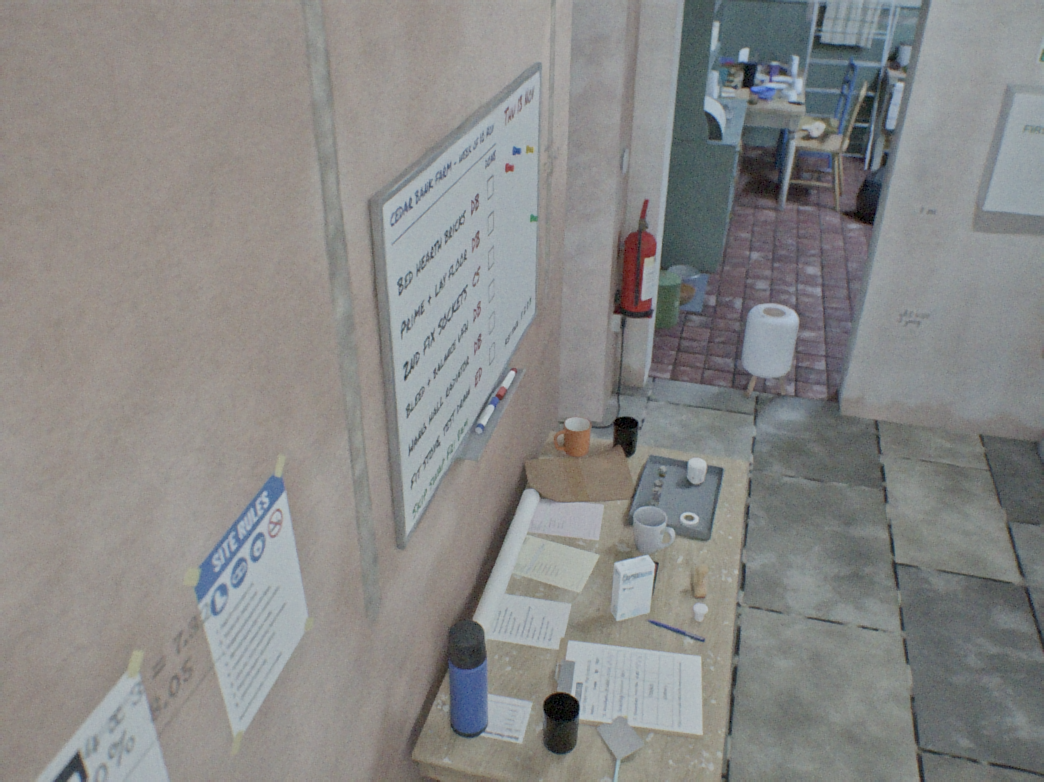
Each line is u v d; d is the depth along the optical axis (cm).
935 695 296.5
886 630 321.3
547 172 247.2
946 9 346.3
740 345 501.4
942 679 302.2
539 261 252.9
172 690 100.7
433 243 160.8
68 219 75.4
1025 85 352.1
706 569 219.0
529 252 233.9
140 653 93.7
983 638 318.1
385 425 153.7
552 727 177.3
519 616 214.6
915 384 424.2
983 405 421.1
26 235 71.2
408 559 175.9
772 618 325.0
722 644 208.0
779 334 430.3
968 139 366.9
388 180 140.3
